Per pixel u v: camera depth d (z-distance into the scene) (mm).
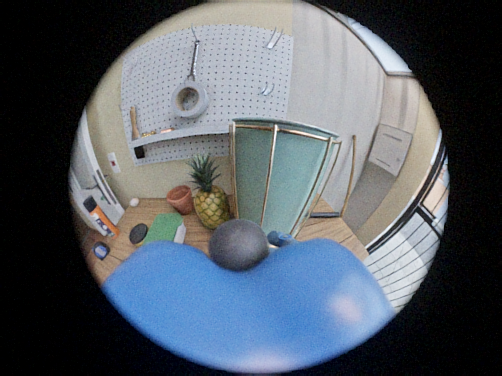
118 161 240
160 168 353
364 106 357
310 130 97
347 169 633
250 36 135
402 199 330
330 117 389
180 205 319
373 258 730
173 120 258
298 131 94
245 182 165
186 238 283
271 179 137
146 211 325
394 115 288
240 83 248
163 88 177
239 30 111
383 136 405
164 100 205
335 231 348
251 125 108
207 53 152
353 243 287
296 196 149
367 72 207
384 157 434
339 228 360
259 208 174
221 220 302
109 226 134
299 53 200
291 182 134
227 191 511
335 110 369
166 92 191
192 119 279
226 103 280
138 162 281
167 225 232
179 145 315
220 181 470
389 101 276
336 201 853
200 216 279
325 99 334
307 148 108
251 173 148
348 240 303
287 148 111
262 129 102
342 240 307
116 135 179
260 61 207
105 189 176
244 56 188
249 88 264
